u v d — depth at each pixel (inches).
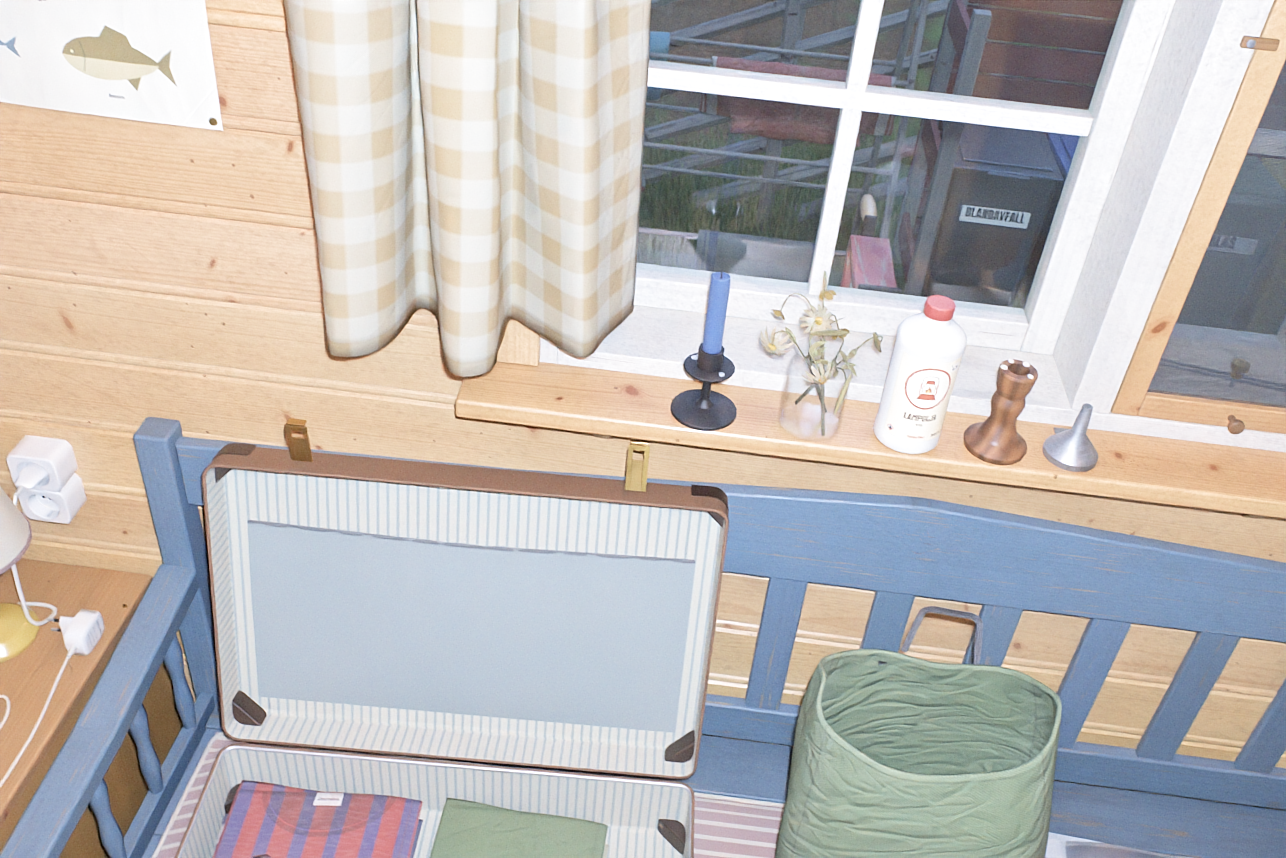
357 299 45.28
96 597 62.85
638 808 58.84
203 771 61.46
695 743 57.58
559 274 46.40
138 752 59.90
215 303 53.64
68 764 52.81
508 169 45.80
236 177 49.54
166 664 61.99
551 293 47.44
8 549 55.33
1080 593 57.26
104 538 63.62
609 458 56.81
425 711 58.89
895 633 60.38
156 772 60.96
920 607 60.85
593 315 47.32
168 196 50.41
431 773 57.82
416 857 57.58
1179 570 55.76
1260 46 42.04
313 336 54.13
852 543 56.73
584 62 40.53
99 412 58.18
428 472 52.12
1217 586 56.14
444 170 41.52
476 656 56.98
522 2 40.67
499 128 44.15
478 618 56.00
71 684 58.11
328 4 38.60
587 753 58.53
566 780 57.69
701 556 54.78
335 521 54.48
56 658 59.33
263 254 51.70
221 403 57.08
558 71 41.06
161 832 59.99
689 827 55.67
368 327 46.28
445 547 54.43
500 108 43.77
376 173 42.83
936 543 56.21
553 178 43.92
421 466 52.60
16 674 58.32
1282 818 66.44
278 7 44.94
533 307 48.85
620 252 48.06
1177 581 56.19
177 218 51.02
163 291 53.41
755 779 65.62
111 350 55.76
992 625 59.36
